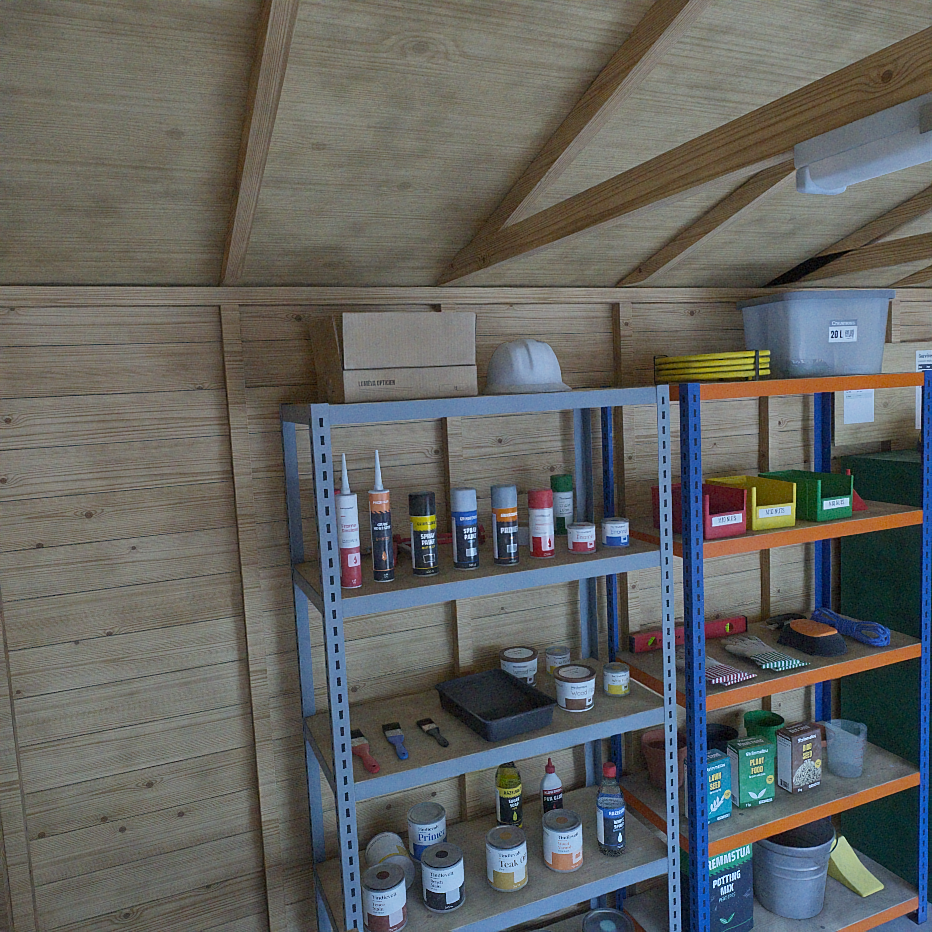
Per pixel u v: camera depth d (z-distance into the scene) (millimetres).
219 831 2079
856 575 2772
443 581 1791
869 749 2616
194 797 2047
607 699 2108
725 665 2224
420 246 1929
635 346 2476
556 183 1727
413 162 1554
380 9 1141
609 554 1981
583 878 2015
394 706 2131
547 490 1959
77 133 1306
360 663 2198
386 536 1806
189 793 2041
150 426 1938
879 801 2762
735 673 2161
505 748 1867
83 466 1886
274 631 2096
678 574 2611
